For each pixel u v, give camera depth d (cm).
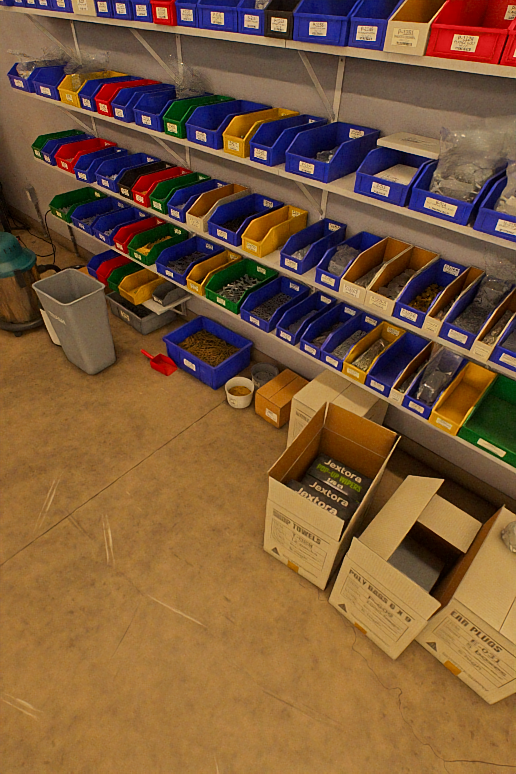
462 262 144.6
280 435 214.9
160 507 183.7
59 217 265.2
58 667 140.3
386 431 150.6
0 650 143.3
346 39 106.1
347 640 148.6
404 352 178.0
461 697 137.6
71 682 137.4
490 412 154.2
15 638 146.0
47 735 127.7
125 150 229.4
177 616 152.5
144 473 196.1
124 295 256.9
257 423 220.3
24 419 217.6
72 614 152.0
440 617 131.4
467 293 131.6
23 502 183.5
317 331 182.0
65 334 228.2
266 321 182.3
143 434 212.7
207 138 153.0
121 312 277.2
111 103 177.3
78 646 144.8
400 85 130.1
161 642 146.4
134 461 200.7
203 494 189.0
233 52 162.0
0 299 248.9
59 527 175.7
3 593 156.5
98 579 161.1
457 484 196.7
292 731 130.1
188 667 141.4
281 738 128.8
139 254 225.1
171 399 231.0
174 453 204.8
